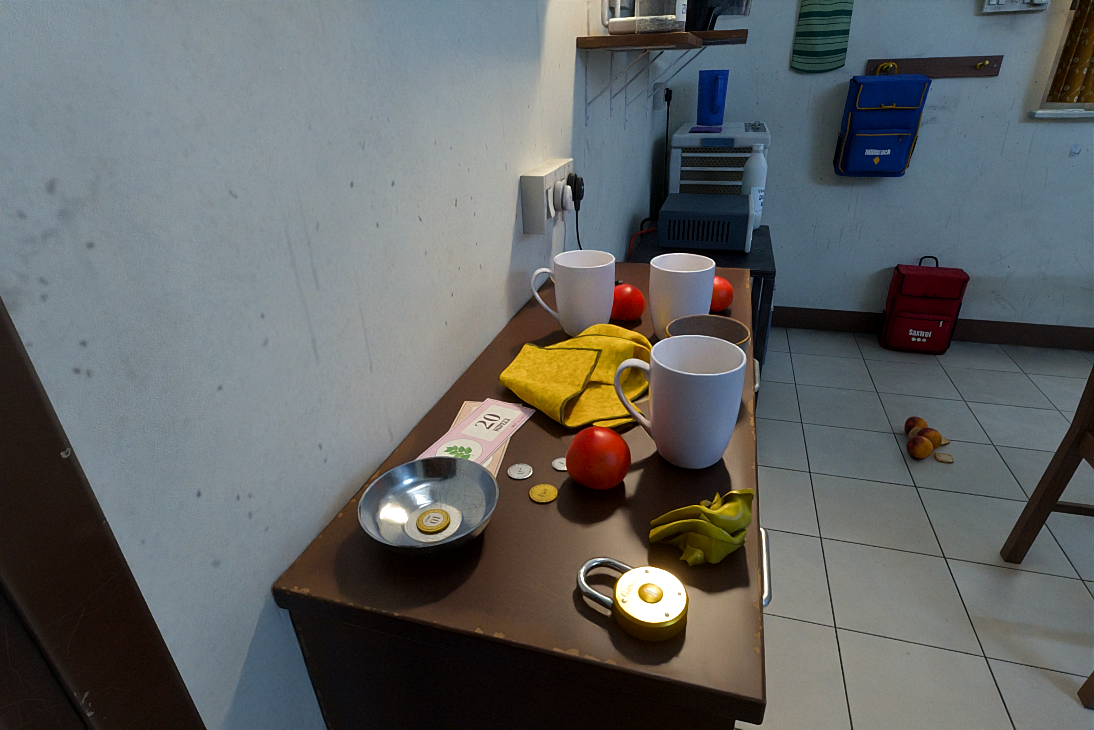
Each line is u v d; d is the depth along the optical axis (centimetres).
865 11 226.4
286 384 42.6
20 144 25.2
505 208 81.2
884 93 220.3
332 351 47.4
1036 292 252.1
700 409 48.9
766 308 166.0
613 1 128.9
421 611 40.4
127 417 31.1
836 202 258.3
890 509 170.5
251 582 41.2
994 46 220.4
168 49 31.3
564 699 40.1
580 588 40.6
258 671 42.7
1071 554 153.1
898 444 199.2
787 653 130.0
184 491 35.0
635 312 82.8
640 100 184.1
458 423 61.5
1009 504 170.8
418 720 46.6
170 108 31.7
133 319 30.9
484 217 74.5
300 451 44.8
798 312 283.7
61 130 26.7
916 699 119.8
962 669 125.4
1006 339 263.3
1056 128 225.9
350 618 41.6
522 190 86.3
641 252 179.7
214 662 38.6
